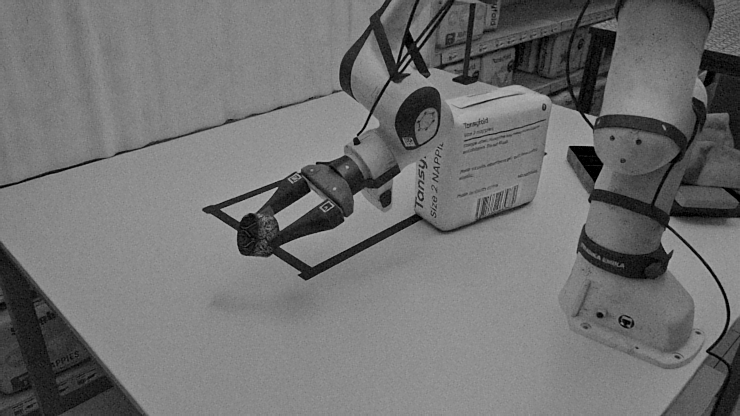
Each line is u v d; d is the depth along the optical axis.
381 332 0.964
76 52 1.353
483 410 0.834
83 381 1.782
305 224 0.923
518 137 1.200
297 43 1.764
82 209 1.265
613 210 0.905
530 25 2.950
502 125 1.165
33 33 1.281
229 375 0.876
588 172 1.441
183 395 0.842
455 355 0.925
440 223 1.207
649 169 0.794
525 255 1.165
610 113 0.798
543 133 1.246
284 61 1.763
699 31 0.779
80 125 1.420
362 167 0.974
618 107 0.793
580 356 0.931
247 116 1.929
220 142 1.577
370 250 1.164
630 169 0.801
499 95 1.199
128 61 1.435
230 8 1.575
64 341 1.722
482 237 1.216
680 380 0.894
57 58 1.327
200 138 1.595
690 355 0.927
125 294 1.028
